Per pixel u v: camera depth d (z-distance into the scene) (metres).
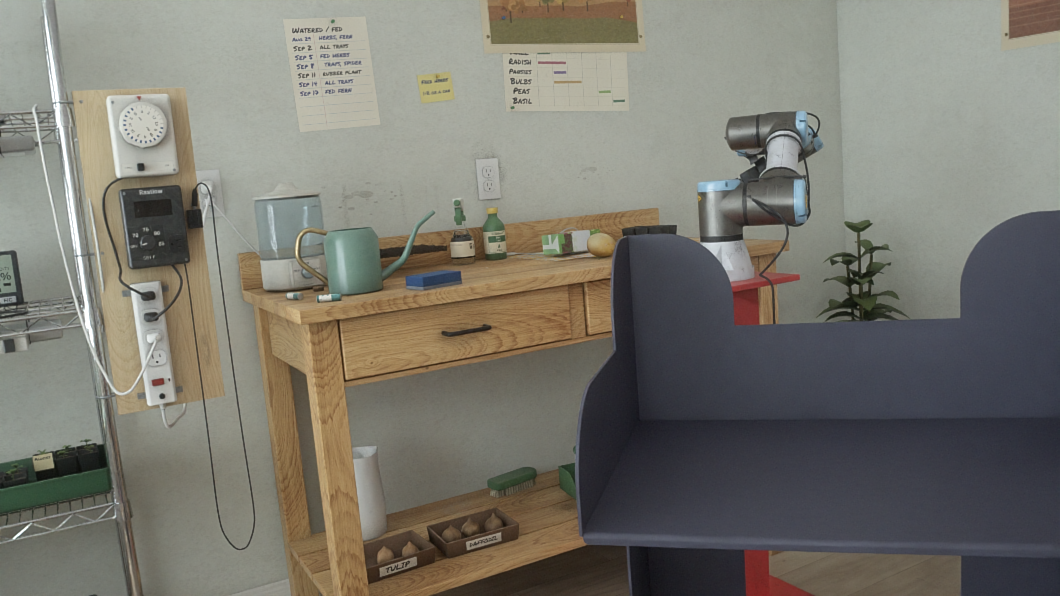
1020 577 0.841
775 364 0.874
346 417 1.713
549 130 2.509
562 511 2.205
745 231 2.910
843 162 3.111
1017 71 2.502
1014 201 2.568
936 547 0.571
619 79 2.611
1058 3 2.366
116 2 1.931
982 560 0.848
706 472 0.744
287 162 2.151
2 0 1.821
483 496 2.358
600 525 0.651
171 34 1.994
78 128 1.551
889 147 2.931
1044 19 2.407
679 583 0.938
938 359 0.831
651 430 0.878
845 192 3.122
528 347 1.916
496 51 2.403
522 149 2.471
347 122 2.215
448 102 2.348
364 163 2.248
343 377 1.704
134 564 1.655
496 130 2.426
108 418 1.611
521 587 2.277
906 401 0.845
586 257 2.202
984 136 2.623
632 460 0.792
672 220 2.755
